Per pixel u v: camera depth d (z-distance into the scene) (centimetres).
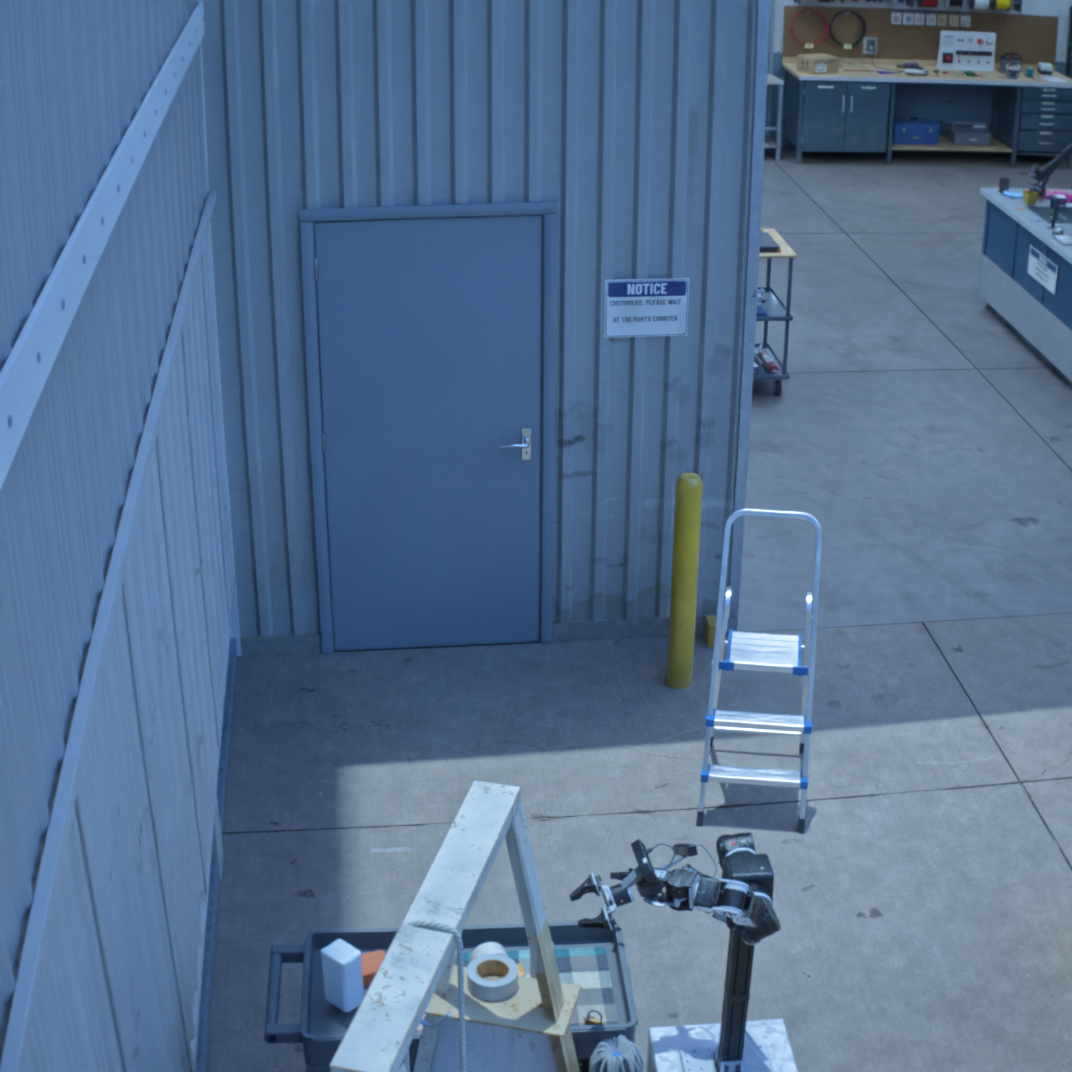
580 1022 451.2
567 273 724.1
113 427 408.1
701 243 726.4
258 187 696.2
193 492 606.4
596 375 746.8
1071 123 1658.8
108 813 372.6
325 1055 438.4
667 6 680.3
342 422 743.0
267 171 692.0
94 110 387.6
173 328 535.3
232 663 761.7
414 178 701.0
